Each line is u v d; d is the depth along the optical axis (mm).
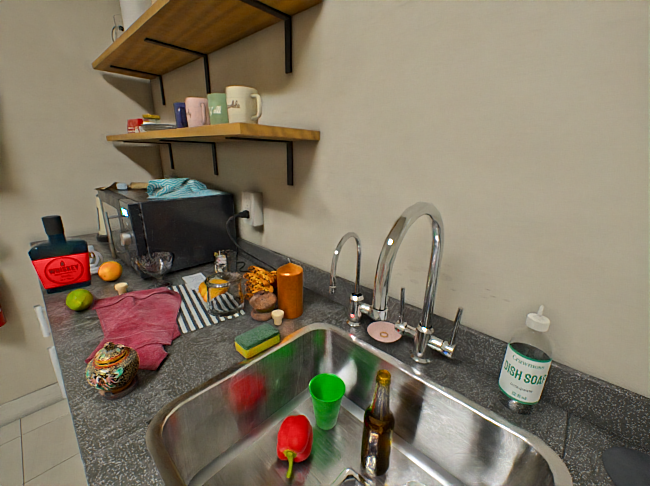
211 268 1081
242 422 611
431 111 574
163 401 503
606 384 463
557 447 441
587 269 459
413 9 558
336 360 731
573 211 456
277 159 936
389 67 615
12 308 1344
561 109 441
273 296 766
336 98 726
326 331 728
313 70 758
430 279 567
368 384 668
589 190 439
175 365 588
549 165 465
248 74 949
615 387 457
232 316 765
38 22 1208
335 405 628
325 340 735
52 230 831
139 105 1528
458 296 614
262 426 649
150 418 471
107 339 640
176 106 973
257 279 817
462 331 606
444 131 565
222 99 806
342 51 686
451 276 615
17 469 1223
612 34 391
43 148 1301
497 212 530
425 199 620
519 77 468
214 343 659
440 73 548
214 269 1073
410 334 624
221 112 815
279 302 764
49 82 1270
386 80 625
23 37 1188
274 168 956
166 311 757
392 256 402
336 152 762
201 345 651
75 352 618
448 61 535
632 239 418
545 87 449
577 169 443
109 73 1410
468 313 607
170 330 686
